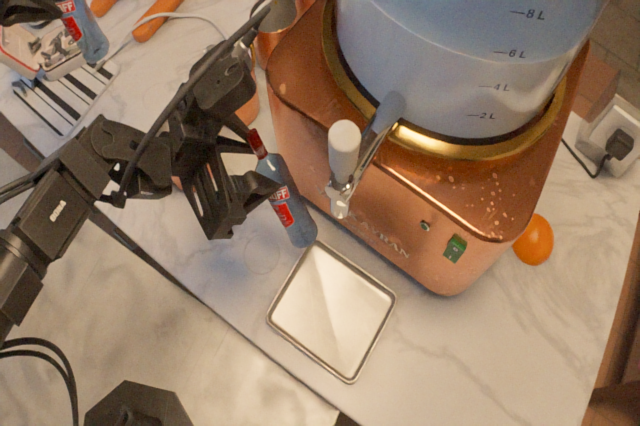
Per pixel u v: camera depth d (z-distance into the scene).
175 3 0.786
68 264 0.668
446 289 0.549
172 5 0.781
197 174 0.404
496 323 0.583
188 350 0.622
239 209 0.390
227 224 0.383
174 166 0.381
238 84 0.328
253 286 0.605
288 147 0.534
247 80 0.335
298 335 0.577
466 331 0.580
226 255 0.621
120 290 0.653
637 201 0.648
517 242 0.608
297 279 0.604
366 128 0.373
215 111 0.339
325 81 0.463
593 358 0.560
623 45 1.984
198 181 0.403
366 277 0.601
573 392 0.544
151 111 0.712
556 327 0.578
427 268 0.530
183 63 0.748
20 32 0.705
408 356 0.570
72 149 0.288
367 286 0.600
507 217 0.407
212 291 0.602
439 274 0.520
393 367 0.565
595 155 0.663
